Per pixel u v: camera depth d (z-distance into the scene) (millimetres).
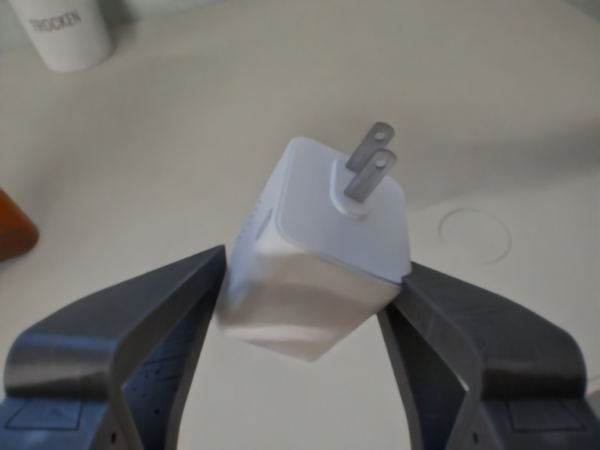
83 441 64
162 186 433
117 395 73
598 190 388
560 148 426
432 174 416
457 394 104
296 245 98
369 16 628
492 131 449
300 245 99
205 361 314
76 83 571
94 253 385
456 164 422
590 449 63
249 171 437
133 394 104
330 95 510
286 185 110
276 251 101
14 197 440
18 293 364
